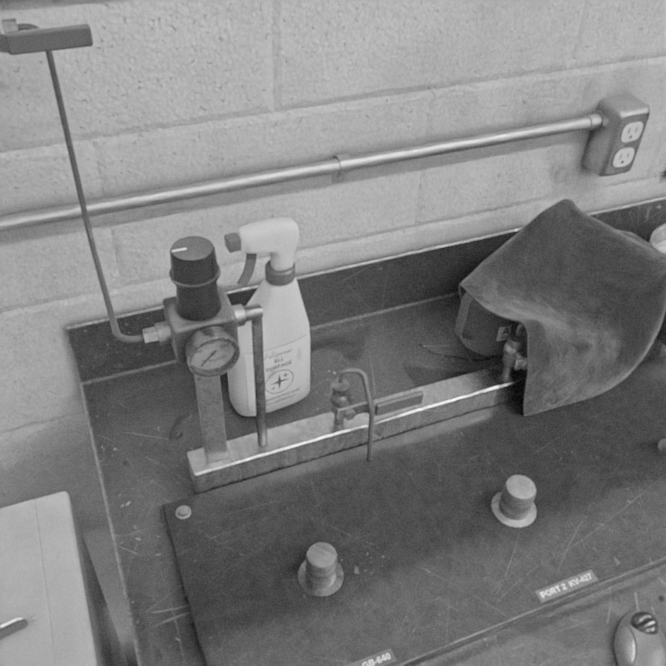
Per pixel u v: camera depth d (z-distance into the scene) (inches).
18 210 31.72
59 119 29.91
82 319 36.59
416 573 30.53
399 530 32.03
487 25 34.57
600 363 36.98
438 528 32.17
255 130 33.54
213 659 27.62
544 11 35.25
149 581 30.56
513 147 40.01
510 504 32.03
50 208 31.66
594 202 45.34
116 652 40.67
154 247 35.51
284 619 28.88
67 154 30.95
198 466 32.60
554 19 35.75
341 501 33.06
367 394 32.61
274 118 33.53
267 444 33.64
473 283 37.75
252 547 31.19
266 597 29.54
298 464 34.52
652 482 34.36
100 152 31.48
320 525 32.10
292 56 31.93
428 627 28.81
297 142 34.76
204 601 29.33
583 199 44.79
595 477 34.48
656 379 39.45
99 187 32.51
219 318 26.81
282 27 30.94
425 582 30.24
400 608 29.37
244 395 36.19
